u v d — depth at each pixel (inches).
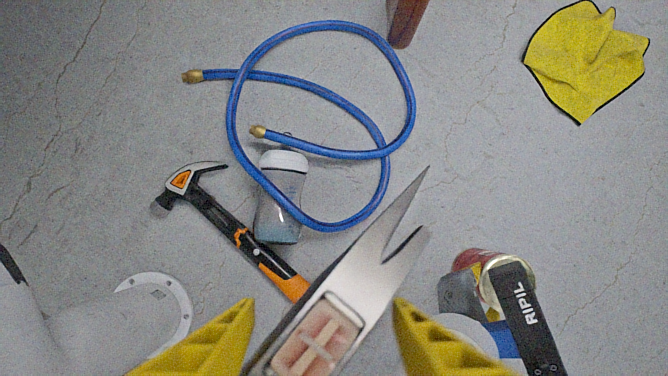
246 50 23.03
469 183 22.91
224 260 22.07
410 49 23.39
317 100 22.95
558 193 23.06
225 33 23.06
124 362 15.51
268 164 19.97
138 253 21.93
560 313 22.52
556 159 23.21
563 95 22.95
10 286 11.42
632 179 23.29
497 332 12.77
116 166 22.25
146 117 22.52
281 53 23.09
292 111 22.85
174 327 20.60
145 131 22.46
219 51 22.97
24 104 22.32
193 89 22.74
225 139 22.59
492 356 12.22
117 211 22.06
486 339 12.55
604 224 23.02
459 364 3.90
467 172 22.95
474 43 23.57
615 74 23.66
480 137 23.14
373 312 4.95
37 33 22.66
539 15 23.86
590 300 22.64
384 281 5.18
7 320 10.87
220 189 22.36
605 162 23.31
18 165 22.05
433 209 22.71
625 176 23.29
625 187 23.24
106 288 21.72
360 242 5.35
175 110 22.61
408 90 22.63
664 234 23.11
